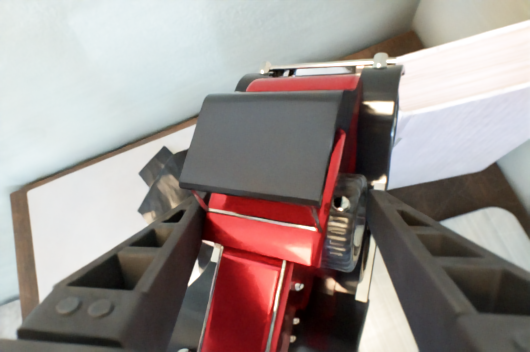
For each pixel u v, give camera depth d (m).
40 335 0.063
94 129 0.468
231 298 0.102
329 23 0.401
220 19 0.351
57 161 0.518
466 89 0.213
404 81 0.224
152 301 0.072
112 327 0.061
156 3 0.314
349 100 0.098
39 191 0.533
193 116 0.506
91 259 0.479
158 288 0.076
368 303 0.112
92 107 0.424
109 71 0.376
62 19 0.303
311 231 0.096
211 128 0.103
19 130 0.427
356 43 0.450
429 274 0.067
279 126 0.093
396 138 0.251
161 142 0.496
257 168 0.092
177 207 0.114
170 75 0.409
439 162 0.325
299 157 0.087
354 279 0.117
